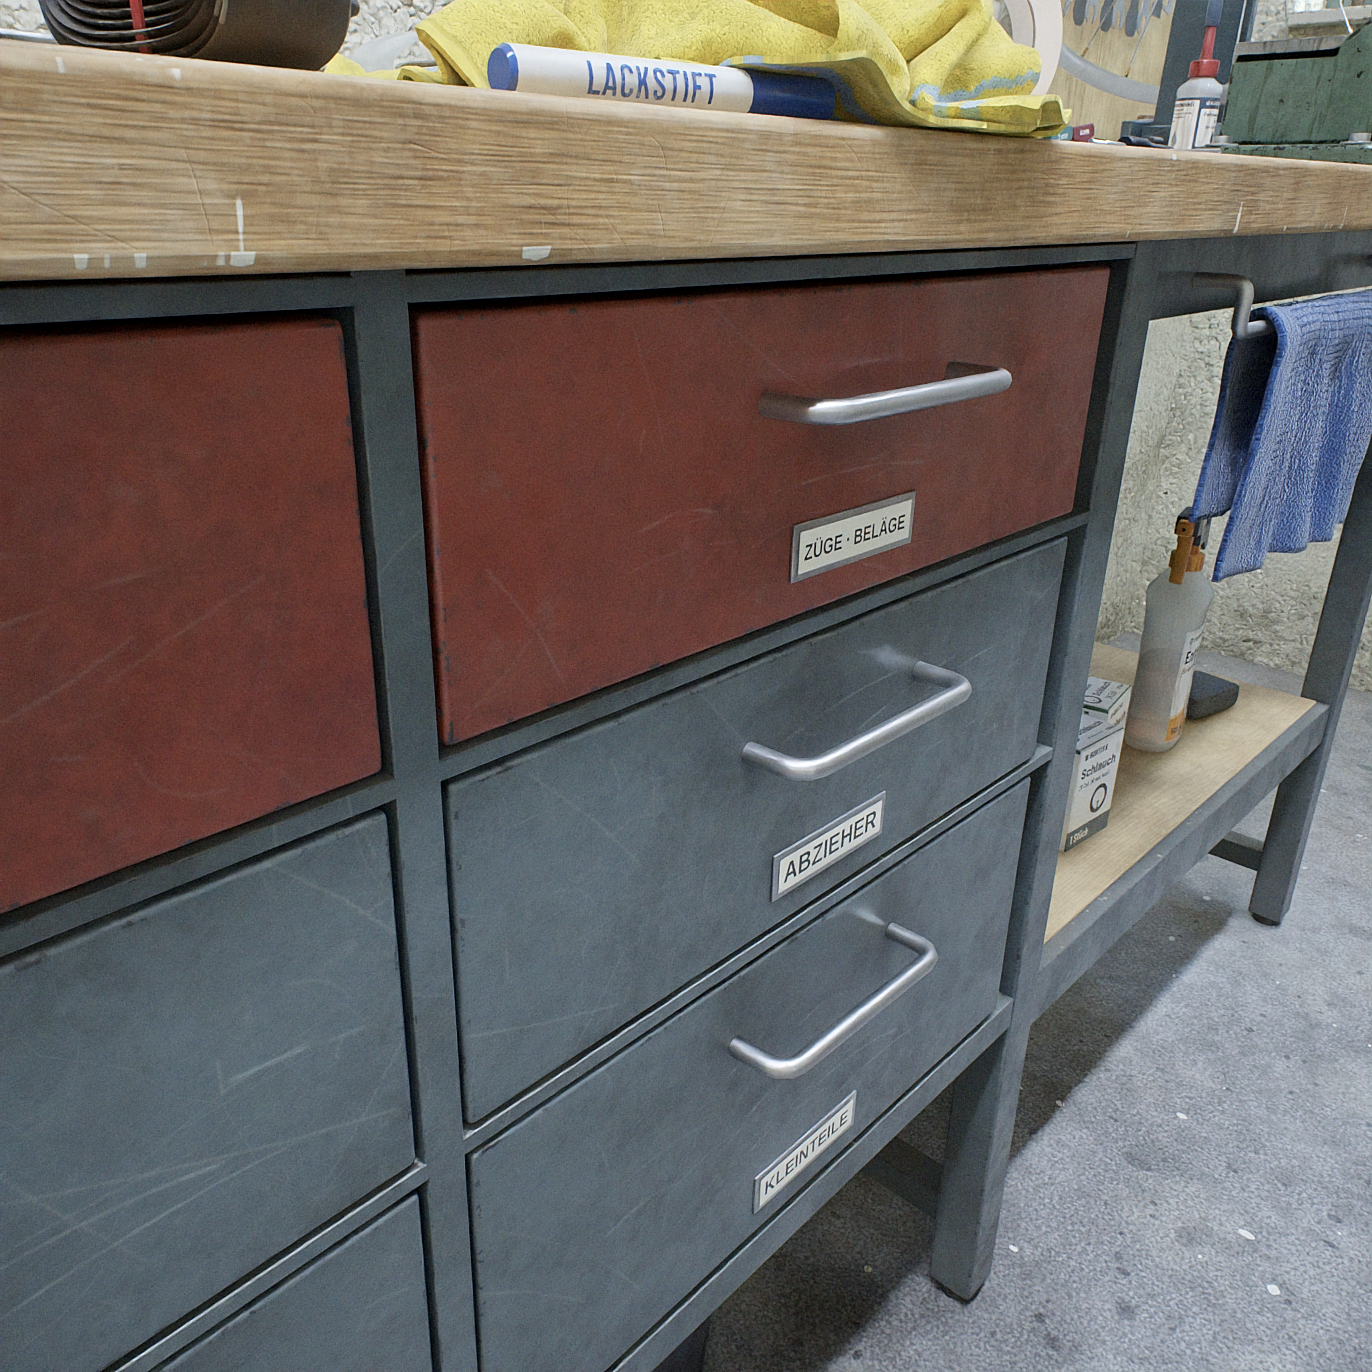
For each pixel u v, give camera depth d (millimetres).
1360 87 893
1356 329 890
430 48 397
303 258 271
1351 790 1918
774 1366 959
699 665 487
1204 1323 1006
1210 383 2343
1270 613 2387
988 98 493
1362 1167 1173
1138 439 2335
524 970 459
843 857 624
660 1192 582
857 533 543
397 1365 470
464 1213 474
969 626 657
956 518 611
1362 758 2029
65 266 236
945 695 584
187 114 244
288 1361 424
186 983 348
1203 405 2363
